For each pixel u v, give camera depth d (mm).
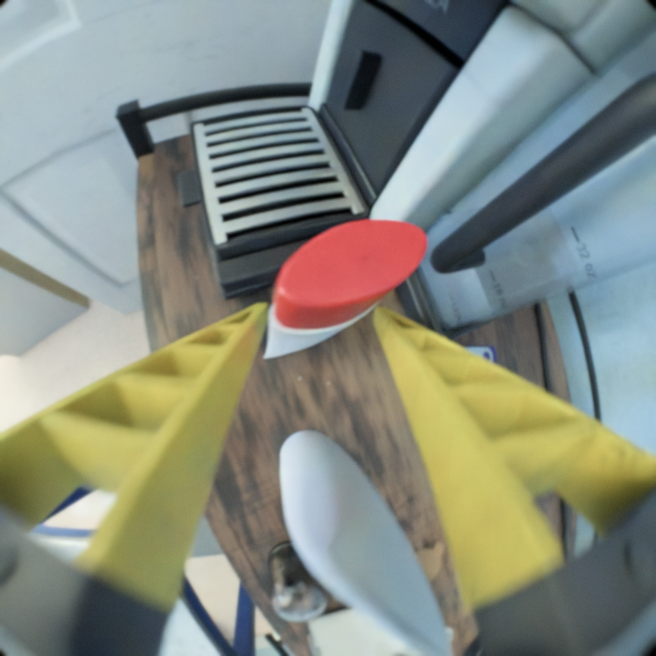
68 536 183
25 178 218
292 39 225
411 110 98
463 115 74
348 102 123
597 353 225
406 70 86
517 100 56
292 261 54
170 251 178
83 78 148
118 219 443
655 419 144
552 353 245
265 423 171
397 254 60
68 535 186
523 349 233
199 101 161
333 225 158
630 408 180
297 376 182
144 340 919
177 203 186
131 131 154
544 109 60
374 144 135
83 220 385
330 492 62
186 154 196
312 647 119
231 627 708
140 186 181
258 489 161
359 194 163
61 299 691
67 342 826
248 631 298
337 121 160
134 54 160
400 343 67
